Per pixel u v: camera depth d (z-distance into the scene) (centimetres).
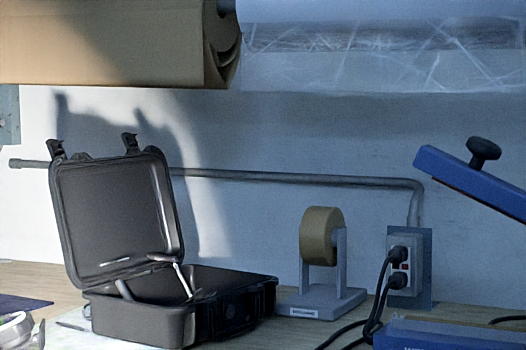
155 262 169.3
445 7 142.7
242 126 191.8
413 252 164.9
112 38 164.6
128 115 202.3
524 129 169.5
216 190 195.9
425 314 167.9
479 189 129.6
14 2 172.1
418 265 166.5
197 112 195.6
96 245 162.9
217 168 195.2
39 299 178.4
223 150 194.2
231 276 168.9
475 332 133.1
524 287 172.8
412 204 171.1
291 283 191.4
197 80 159.0
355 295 172.6
